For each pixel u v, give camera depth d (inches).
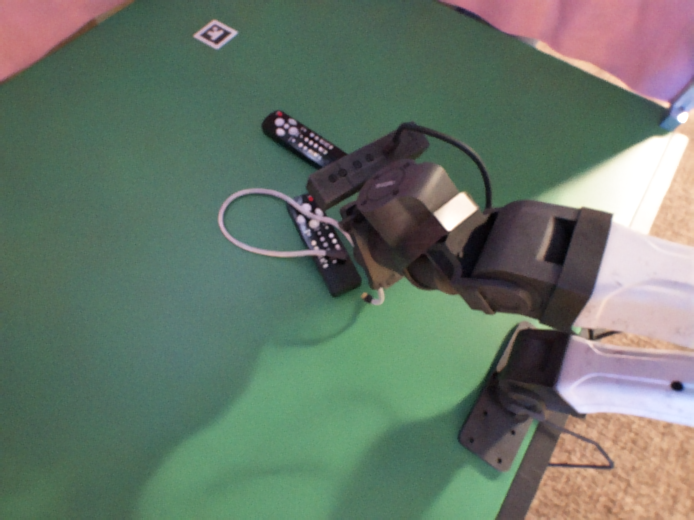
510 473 20.34
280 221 25.94
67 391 21.06
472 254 12.68
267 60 32.12
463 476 20.19
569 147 29.66
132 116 29.06
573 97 31.86
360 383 21.87
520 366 17.29
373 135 29.33
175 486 19.46
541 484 49.70
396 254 13.28
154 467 19.76
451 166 28.44
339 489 19.71
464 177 28.08
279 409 21.13
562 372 15.88
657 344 57.97
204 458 20.02
